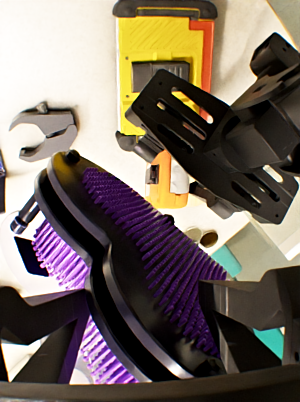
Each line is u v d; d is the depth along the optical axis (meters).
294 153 0.212
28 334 0.080
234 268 1.169
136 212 0.187
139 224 0.175
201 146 0.259
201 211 0.656
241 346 0.104
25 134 0.498
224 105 0.266
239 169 0.229
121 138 0.508
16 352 0.737
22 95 0.467
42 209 0.157
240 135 0.210
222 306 0.109
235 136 0.215
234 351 0.102
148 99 0.248
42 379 0.094
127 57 0.458
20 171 0.526
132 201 0.214
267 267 1.949
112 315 0.125
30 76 0.457
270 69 0.246
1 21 0.405
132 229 0.163
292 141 0.202
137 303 0.120
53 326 0.097
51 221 0.153
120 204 0.191
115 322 0.122
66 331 0.114
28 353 0.748
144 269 0.147
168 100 0.253
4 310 0.070
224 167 0.258
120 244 0.150
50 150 0.489
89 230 0.148
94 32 0.448
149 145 0.284
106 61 0.474
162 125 0.266
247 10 0.479
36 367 0.099
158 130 0.249
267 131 0.197
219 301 0.112
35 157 0.488
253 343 0.105
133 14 0.420
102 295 0.131
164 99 0.252
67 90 0.482
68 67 0.465
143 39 0.444
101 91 0.496
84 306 0.130
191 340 0.125
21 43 0.429
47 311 0.094
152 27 0.439
